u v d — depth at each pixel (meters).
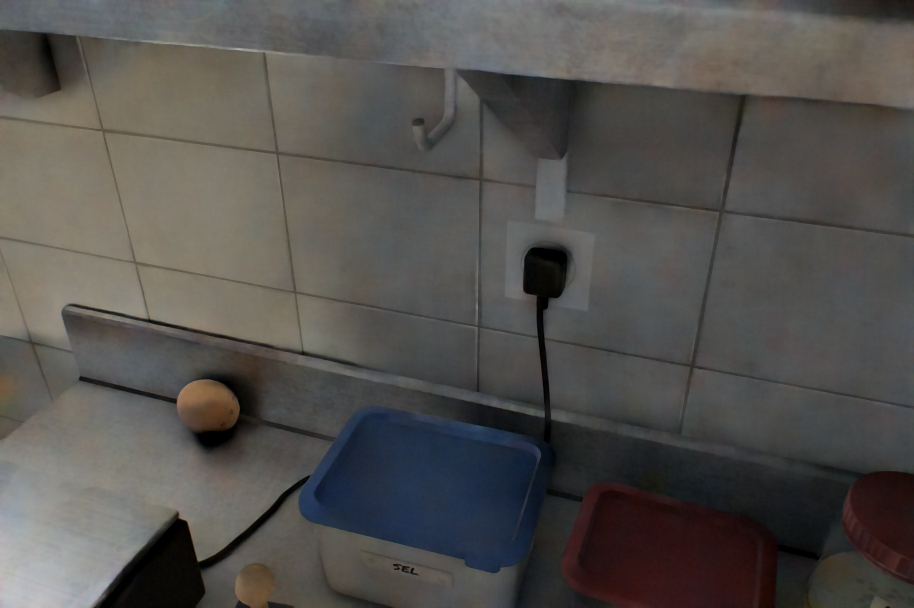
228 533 0.736
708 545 0.622
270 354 0.824
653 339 0.683
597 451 0.739
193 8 0.376
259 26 0.370
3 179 0.853
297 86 0.675
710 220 0.613
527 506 0.617
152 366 0.894
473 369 0.768
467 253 0.703
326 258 0.759
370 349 0.799
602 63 0.326
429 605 0.640
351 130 0.679
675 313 0.664
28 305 0.948
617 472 0.743
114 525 0.602
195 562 0.643
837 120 0.547
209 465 0.817
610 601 0.577
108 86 0.743
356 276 0.758
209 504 0.769
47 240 0.879
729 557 0.612
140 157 0.774
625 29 0.316
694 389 0.695
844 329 0.621
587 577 0.587
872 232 0.578
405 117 0.656
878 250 0.582
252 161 0.731
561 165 0.616
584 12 0.318
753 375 0.668
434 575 0.613
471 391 0.768
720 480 0.708
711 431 0.711
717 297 0.644
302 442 0.849
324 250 0.755
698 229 0.620
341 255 0.751
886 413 0.645
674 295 0.656
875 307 0.604
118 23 0.395
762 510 0.709
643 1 0.312
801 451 0.690
